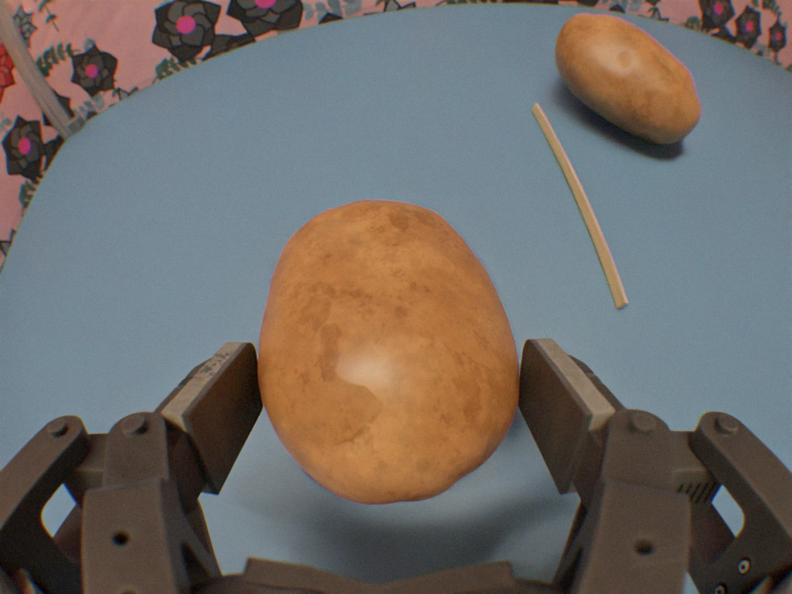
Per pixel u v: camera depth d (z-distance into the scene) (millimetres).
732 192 163
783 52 252
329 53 274
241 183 203
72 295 184
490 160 188
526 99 213
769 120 200
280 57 286
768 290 131
